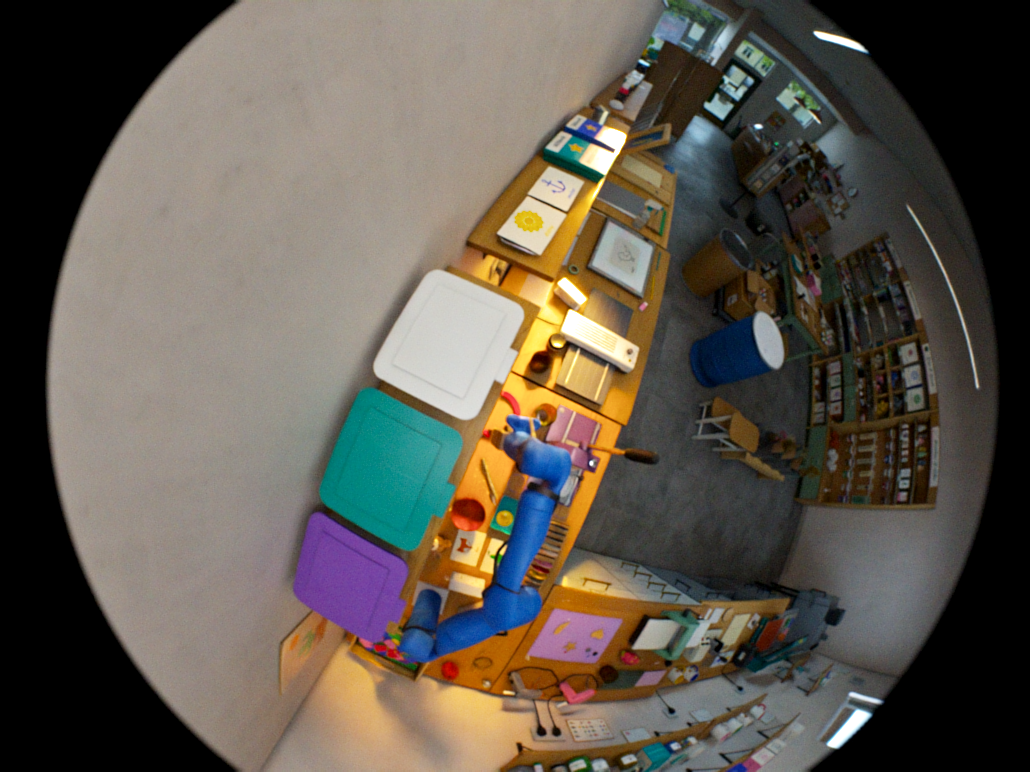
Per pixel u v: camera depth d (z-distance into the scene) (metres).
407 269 0.360
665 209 1.415
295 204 0.129
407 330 0.372
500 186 0.522
